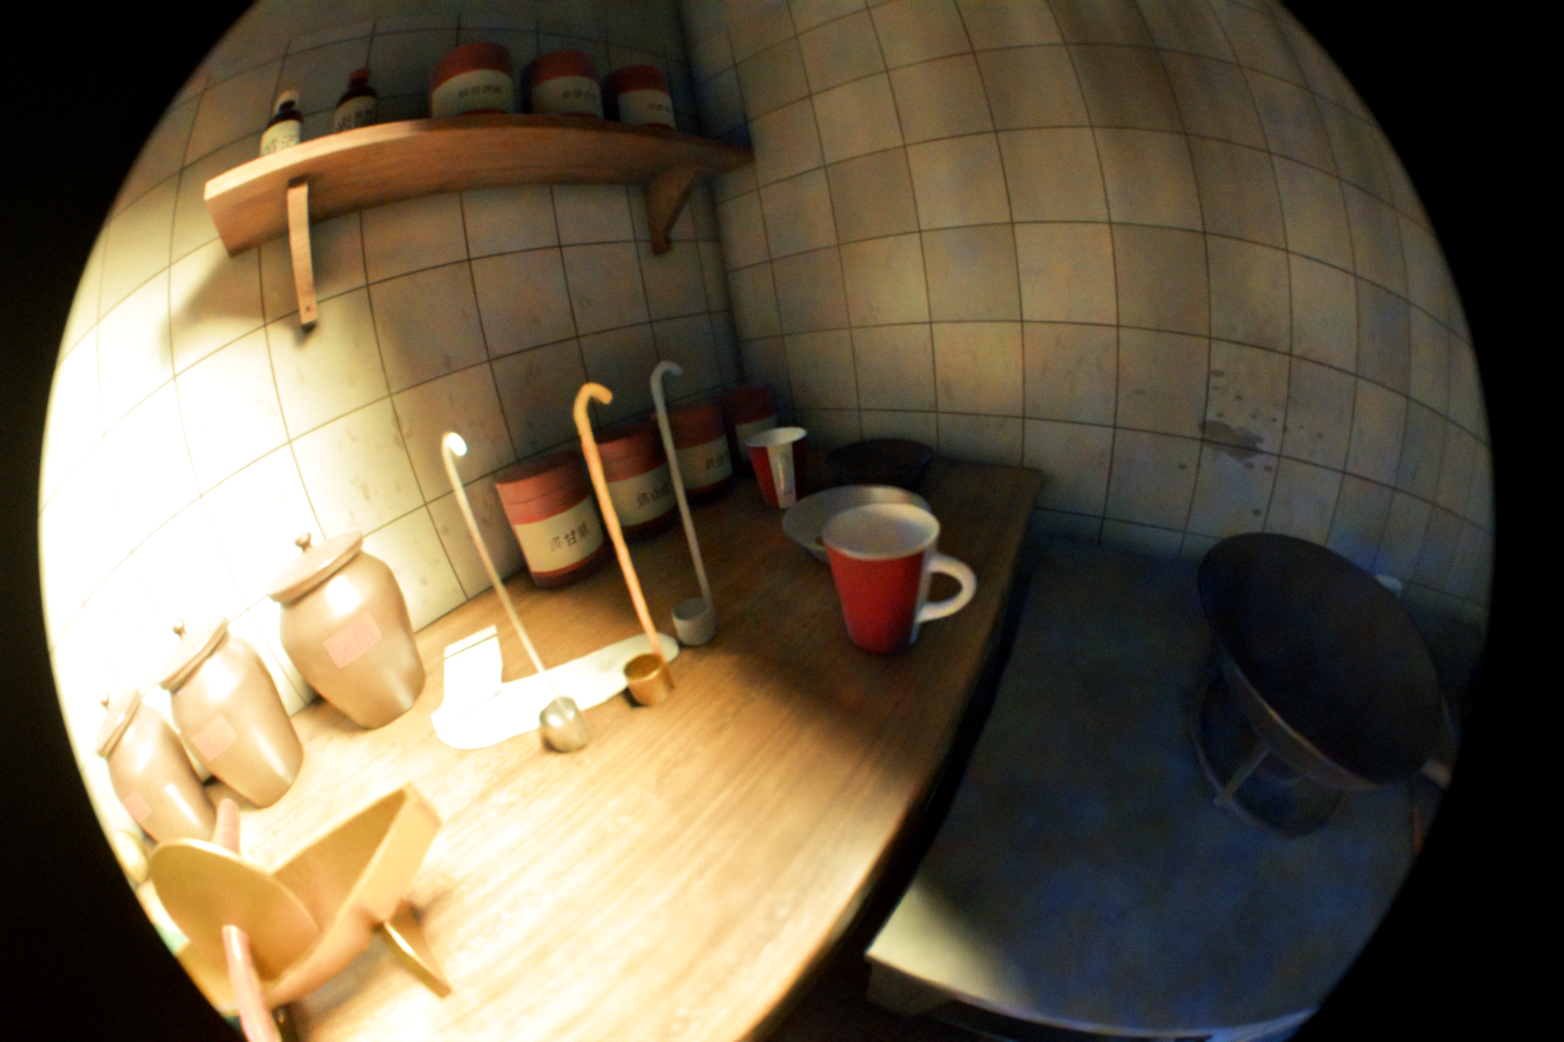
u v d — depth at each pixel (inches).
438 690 14.36
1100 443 21.54
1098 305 18.29
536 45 14.57
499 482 18.99
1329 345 8.47
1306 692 7.46
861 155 22.03
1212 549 11.84
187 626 7.24
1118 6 6.39
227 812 3.34
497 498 21.88
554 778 10.59
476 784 10.26
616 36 18.25
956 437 27.58
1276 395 12.53
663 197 24.02
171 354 5.06
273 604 11.86
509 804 9.69
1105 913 7.05
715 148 20.95
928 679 12.20
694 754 11.15
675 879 7.80
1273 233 8.64
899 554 11.42
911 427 29.34
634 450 22.40
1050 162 15.82
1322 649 7.83
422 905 6.24
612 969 5.72
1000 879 9.52
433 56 10.15
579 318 23.84
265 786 7.15
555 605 19.42
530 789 10.21
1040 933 7.45
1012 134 16.16
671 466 13.54
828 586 17.57
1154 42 6.75
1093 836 9.53
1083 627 18.19
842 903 6.89
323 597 10.15
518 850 8.35
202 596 8.23
